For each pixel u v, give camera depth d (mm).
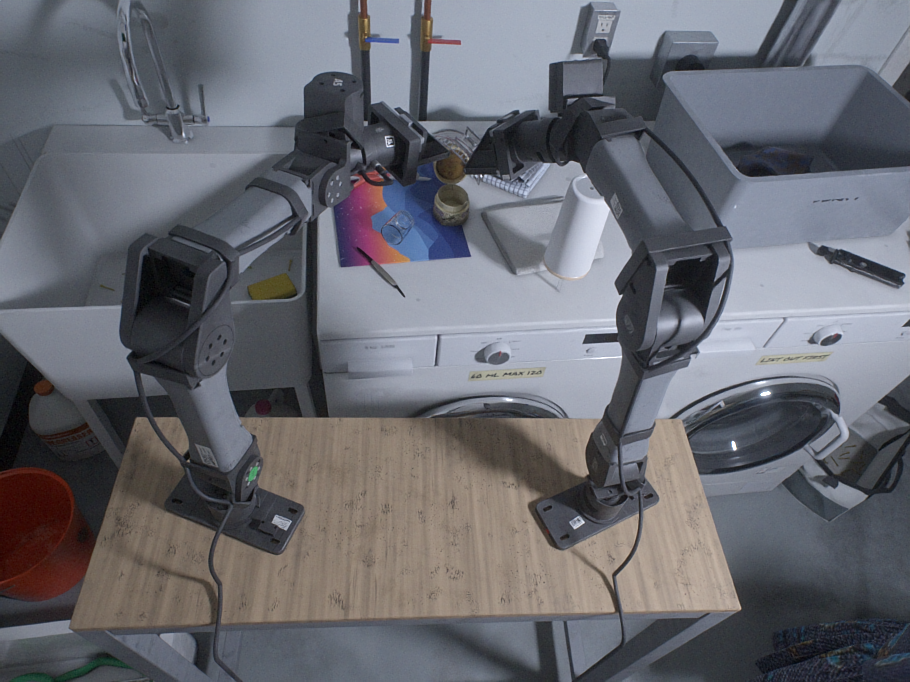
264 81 1488
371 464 959
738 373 1391
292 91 1517
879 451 2169
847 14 1553
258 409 1738
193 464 768
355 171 801
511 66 1539
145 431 961
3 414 1850
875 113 1417
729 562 1889
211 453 742
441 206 1261
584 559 897
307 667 1618
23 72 1405
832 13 1448
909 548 1971
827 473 1896
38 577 1525
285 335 1320
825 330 1271
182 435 962
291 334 1320
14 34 1341
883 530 2000
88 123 1517
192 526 878
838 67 1428
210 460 754
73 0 1303
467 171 961
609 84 1615
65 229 1501
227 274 584
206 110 1466
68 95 1457
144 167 1492
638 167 708
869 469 2102
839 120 1508
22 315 1165
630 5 1459
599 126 731
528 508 937
